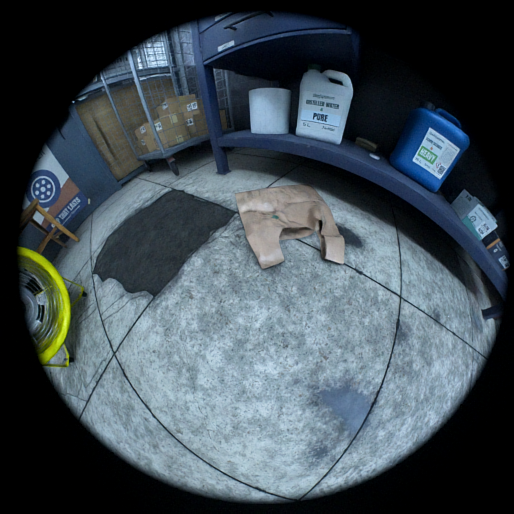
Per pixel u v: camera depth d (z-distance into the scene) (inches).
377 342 8.06
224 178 23.13
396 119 12.03
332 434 4.25
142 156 25.75
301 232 14.71
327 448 3.50
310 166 26.64
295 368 7.83
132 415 3.89
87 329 7.42
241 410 6.02
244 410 6.02
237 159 29.72
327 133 13.65
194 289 11.37
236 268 12.52
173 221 16.99
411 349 6.86
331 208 17.46
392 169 11.34
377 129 16.64
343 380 6.85
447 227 7.12
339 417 5.08
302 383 7.13
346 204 18.24
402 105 8.80
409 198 9.28
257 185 20.88
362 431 3.78
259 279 11.89
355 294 10.71
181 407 5.62
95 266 12.91
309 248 13.62
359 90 11.85
